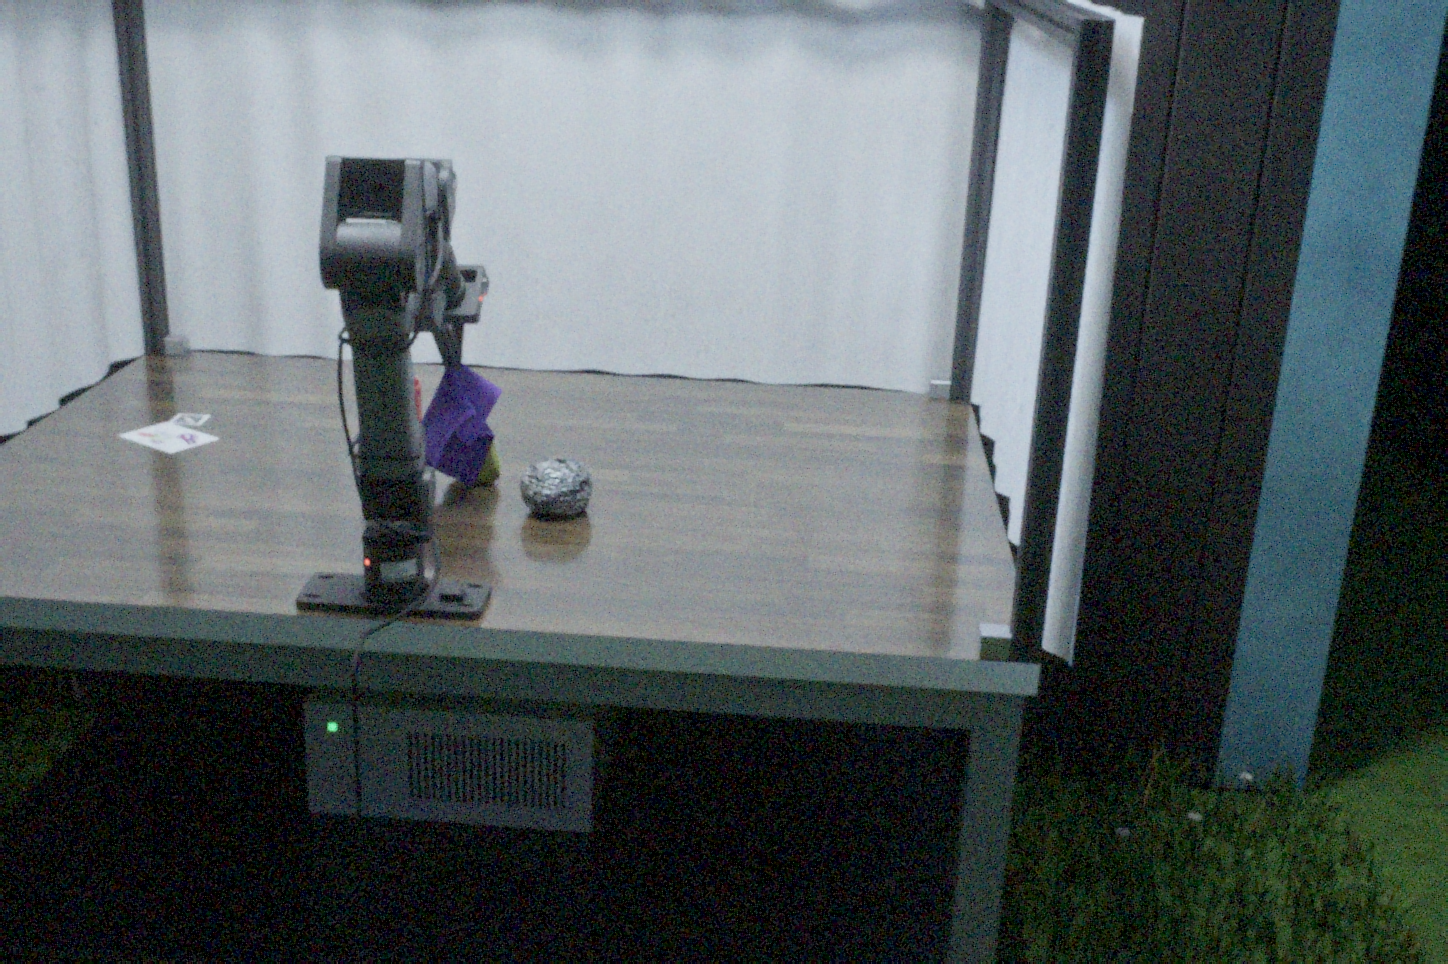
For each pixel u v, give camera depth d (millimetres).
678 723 2377
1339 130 2351
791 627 1603
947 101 2275
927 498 1974
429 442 1866
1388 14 2293
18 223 2061
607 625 1591
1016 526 1837
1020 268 1922
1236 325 2462
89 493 1882
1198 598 2617
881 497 1971
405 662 1606
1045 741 2721
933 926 1922
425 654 1591
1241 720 2680
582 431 2173
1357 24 2300
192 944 1836
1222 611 2618
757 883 1994
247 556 1722
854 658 1557
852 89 2294
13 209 2050
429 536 1581
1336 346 2458
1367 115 2341
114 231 2358
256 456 2027
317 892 1941
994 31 2207
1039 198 1873
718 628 1594
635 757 2278
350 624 1585
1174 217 2412
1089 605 2632
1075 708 2696
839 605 1658
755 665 1568
